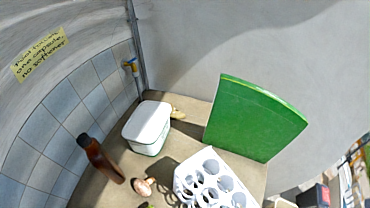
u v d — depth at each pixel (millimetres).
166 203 400
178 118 489
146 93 571
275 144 300
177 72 451
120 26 213
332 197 874
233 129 333
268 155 357
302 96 210
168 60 406
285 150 508
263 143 324
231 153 434
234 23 119
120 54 320
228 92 234
